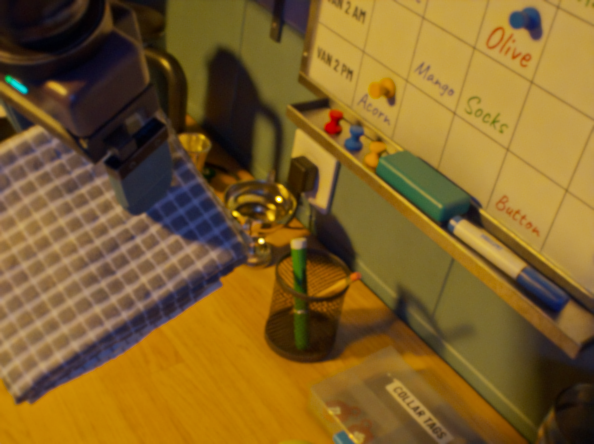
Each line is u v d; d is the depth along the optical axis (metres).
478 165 0.753
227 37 1.095
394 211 0.895
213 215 0.484
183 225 0.479
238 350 0.839
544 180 0.693
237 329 0.865
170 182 0.475
